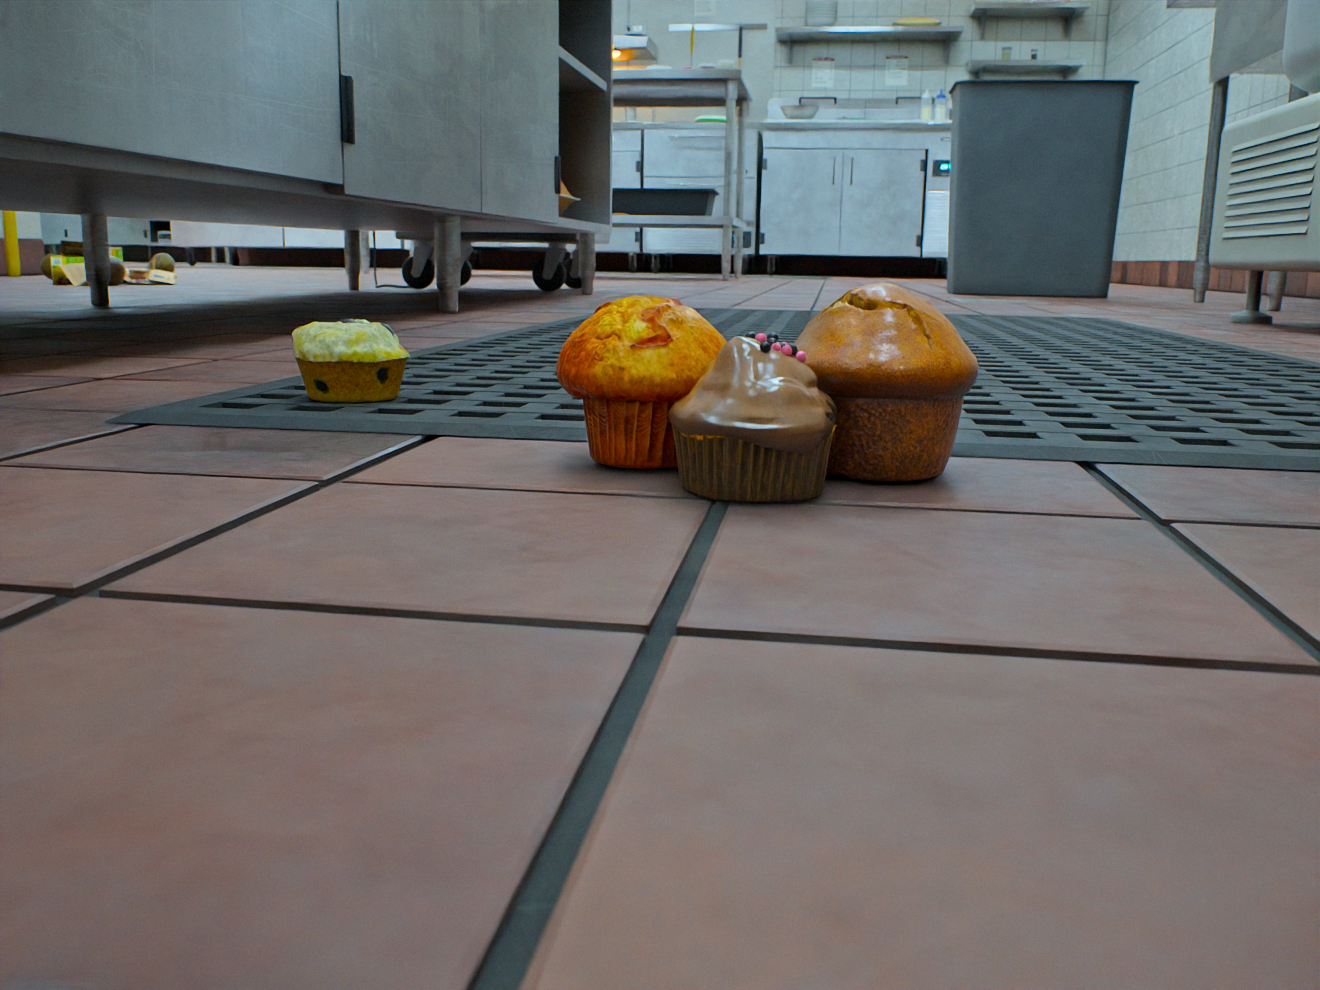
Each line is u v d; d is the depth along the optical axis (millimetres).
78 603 291
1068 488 462
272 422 588
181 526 373
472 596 302
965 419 629
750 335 435
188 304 1973
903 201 6773
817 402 420
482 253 8084
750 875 167
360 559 337
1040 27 7255
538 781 197
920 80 7427
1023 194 3340
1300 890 164
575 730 218
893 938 152
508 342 1129
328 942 149
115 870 165
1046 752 211
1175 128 5651
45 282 3246
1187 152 5440
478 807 187
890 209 6793
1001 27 7290
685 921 155
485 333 1334
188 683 238
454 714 225
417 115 1440
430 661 254
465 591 307
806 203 6859
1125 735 219
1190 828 183
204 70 951
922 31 7093
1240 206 1873
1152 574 335
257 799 188
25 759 201
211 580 313
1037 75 7315
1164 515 417
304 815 183
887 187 6770
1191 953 149
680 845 175
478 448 536
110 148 834
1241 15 2789
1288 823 184
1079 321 1781
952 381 446
